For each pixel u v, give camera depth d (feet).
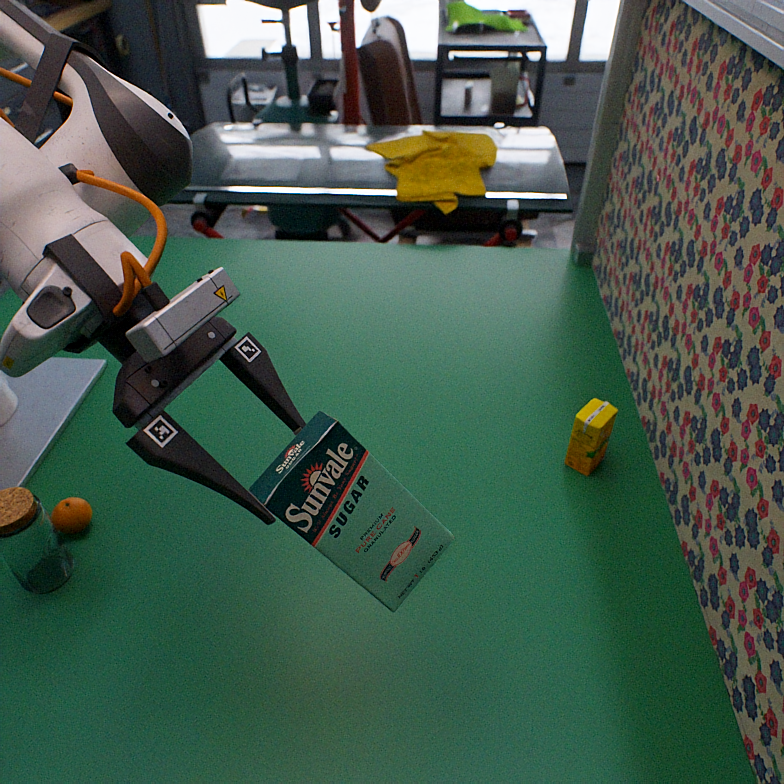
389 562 1.820
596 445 3.004
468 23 9.909
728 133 2.546
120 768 2.163
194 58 12.196
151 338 1.374
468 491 3.078
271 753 2.194
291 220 9.582
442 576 2.720
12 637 2.528
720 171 2.603
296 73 8.712
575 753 2.184
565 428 3.404
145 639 2.516
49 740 2.233
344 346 3.985
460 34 9.892
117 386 1.533
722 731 2.233
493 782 2.119
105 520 2.966
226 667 2.427
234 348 1.745
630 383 3.664
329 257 4.857
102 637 2.524
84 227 1.474
